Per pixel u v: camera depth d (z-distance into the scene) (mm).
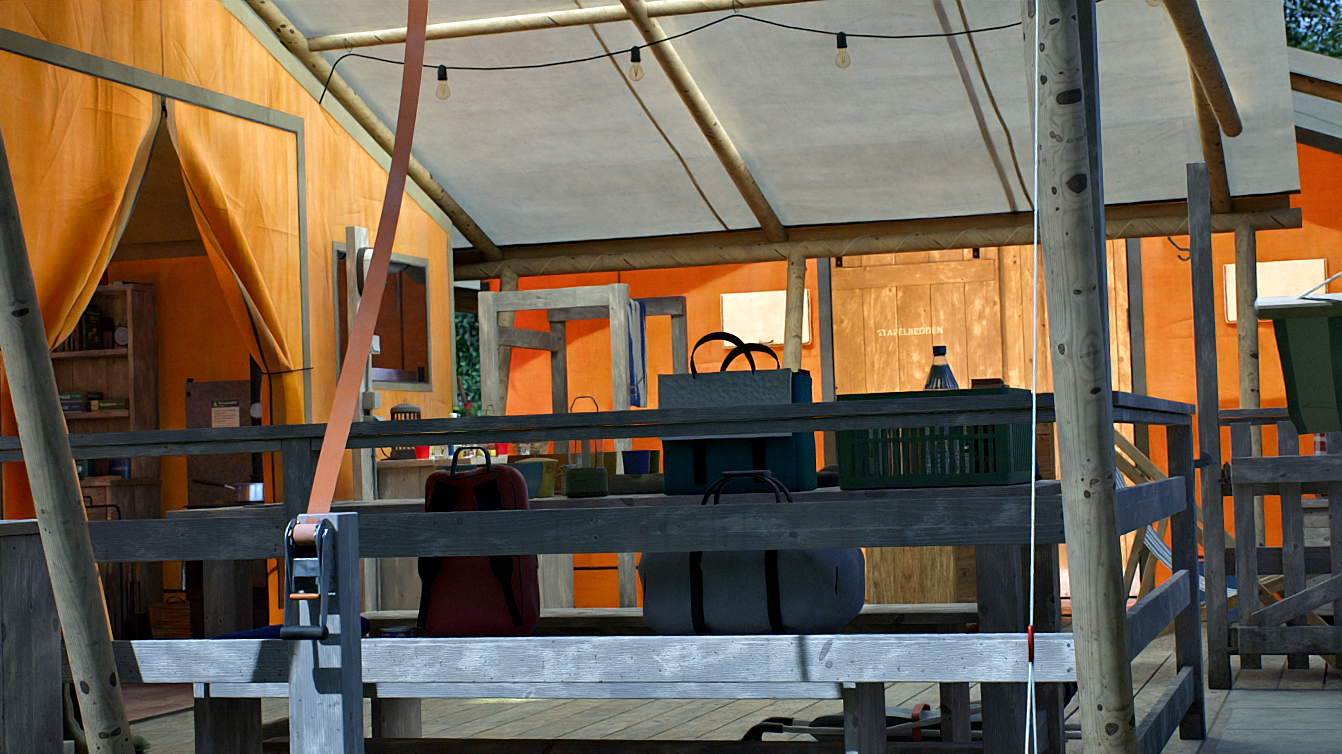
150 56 7557
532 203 10190
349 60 9026
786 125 9285
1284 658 8119
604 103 9189
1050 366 11703
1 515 6610
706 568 4469
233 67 8122
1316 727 6160
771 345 10934
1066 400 3649
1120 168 9418
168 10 7690
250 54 8250
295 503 4619
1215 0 8063
